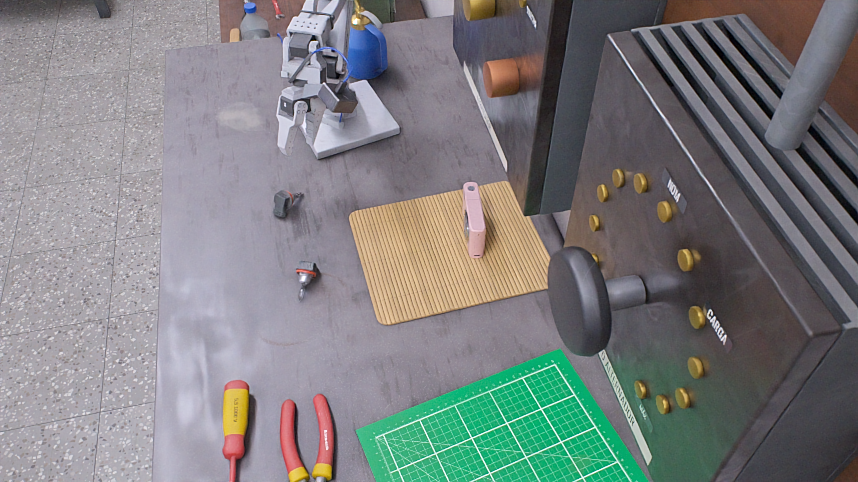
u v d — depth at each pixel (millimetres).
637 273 572
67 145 2584
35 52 2950
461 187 1231
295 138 1315
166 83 1422
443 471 901
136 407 1910
